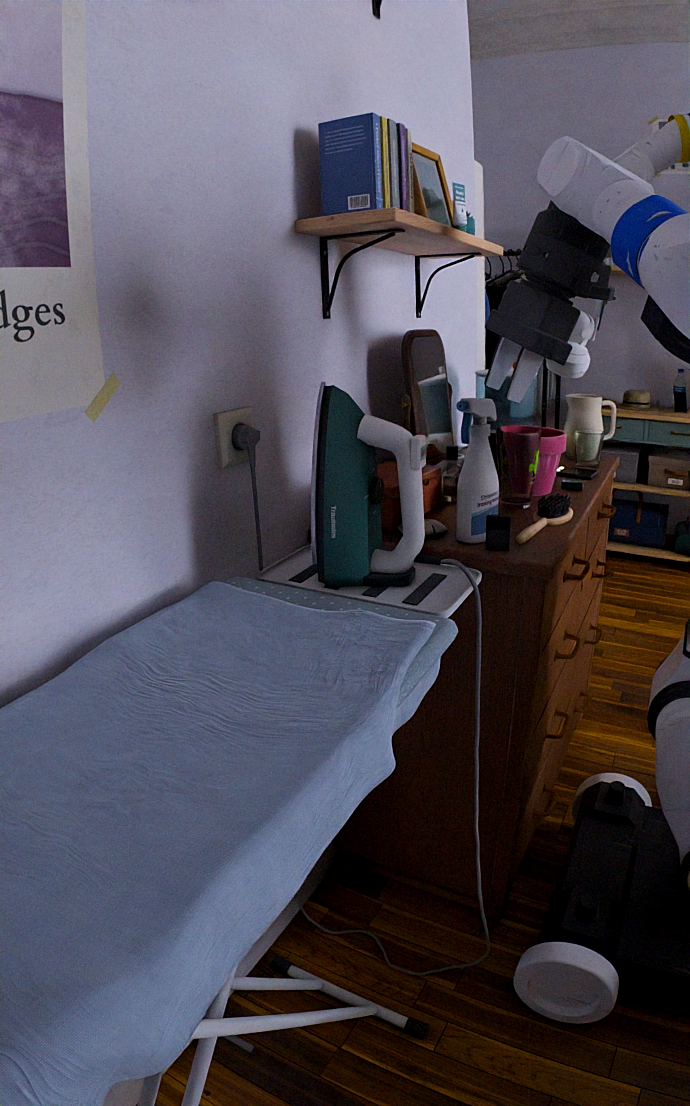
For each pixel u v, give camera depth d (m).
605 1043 0.984
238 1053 1.022
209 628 0.752
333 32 0.974
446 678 1.100
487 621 1.022
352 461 0.830
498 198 3.242
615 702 2.061
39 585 0.690
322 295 1.097
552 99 2.883
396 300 1.356
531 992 1.056
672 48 2.472
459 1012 1.089
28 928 0.351
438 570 0.928
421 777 1.208
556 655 1.160
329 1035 1.058
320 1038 1.054
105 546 0.769
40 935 0.347
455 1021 1.071
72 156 0.610
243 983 0.873
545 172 0.593
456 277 1.648
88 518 0.739
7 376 0.608
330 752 0.523
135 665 0.670
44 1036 0.276
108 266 0.693
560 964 0.986
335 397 0.828
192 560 0.917
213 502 0.938
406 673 0.644
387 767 0.578
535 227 0.622
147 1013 0.314
